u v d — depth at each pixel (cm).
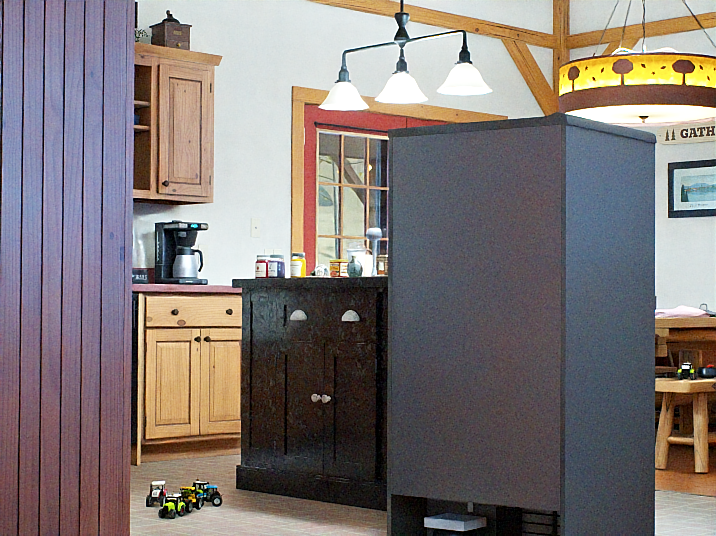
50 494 266.7
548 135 359.1
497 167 367.6
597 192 368.9
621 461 378.2
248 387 644.6
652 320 393.8
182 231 793.6
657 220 1010.8
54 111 268.3
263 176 876.1
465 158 373.3
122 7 279.4
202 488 602.4
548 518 378.0
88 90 273.5
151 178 781.2
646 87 739.8
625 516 379.8
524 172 362.9
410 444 381.5
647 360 391.1
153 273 816.8
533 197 361.2
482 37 1015.5
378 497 582.7
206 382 766.1
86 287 272.6
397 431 384.1
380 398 585.0
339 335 600.2
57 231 268.4
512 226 364.6
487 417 367.7
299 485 616.9
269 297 635.6
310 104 903.7
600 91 749.7
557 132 357.6
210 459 767.6
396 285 385.3
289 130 890.9
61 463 268.4
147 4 818.9
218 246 851.7
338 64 920.0
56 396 267.8
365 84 936.2
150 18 820.2
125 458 278.5
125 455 278.5
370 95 939.2
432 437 377.5
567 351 355.6
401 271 384.5
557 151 357.5
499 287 366.5
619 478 377.2
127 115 279.8
